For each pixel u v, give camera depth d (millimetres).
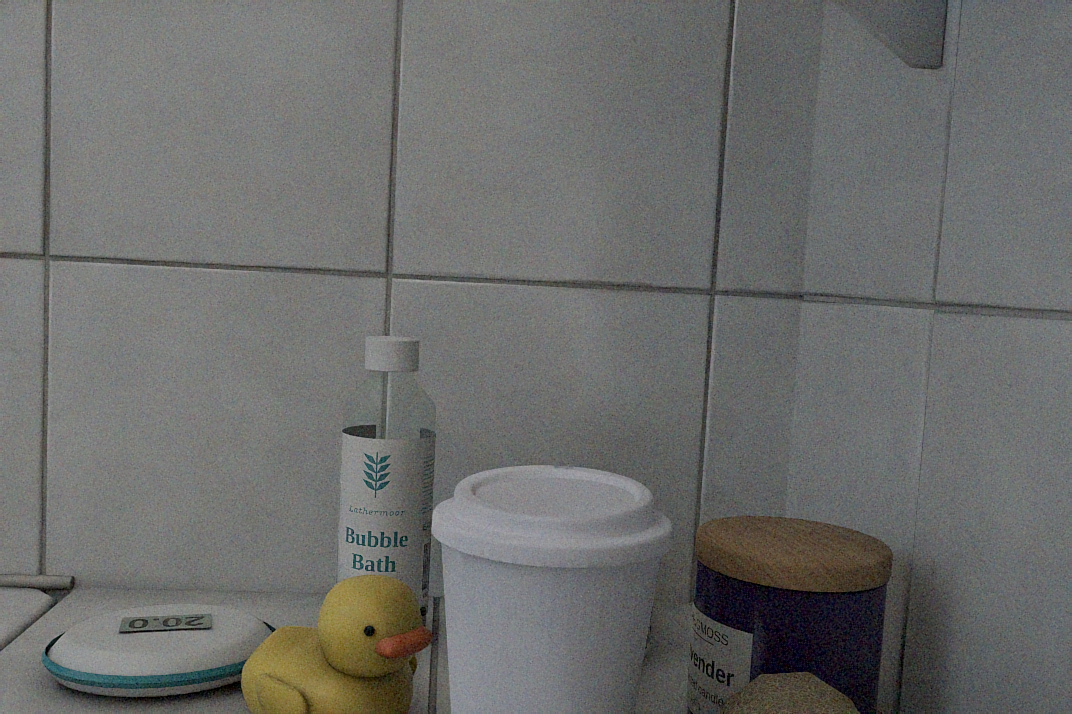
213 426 619
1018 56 405
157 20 595
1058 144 375
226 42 599
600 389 636
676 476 645
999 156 416
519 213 622
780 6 623
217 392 617
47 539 617
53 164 597
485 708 366
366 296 620
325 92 606
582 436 638
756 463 649
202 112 601
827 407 590
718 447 646
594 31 615
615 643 362
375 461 524
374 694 413
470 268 622
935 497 456
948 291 453
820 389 602
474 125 615
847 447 558
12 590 604
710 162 628
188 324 612
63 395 610
